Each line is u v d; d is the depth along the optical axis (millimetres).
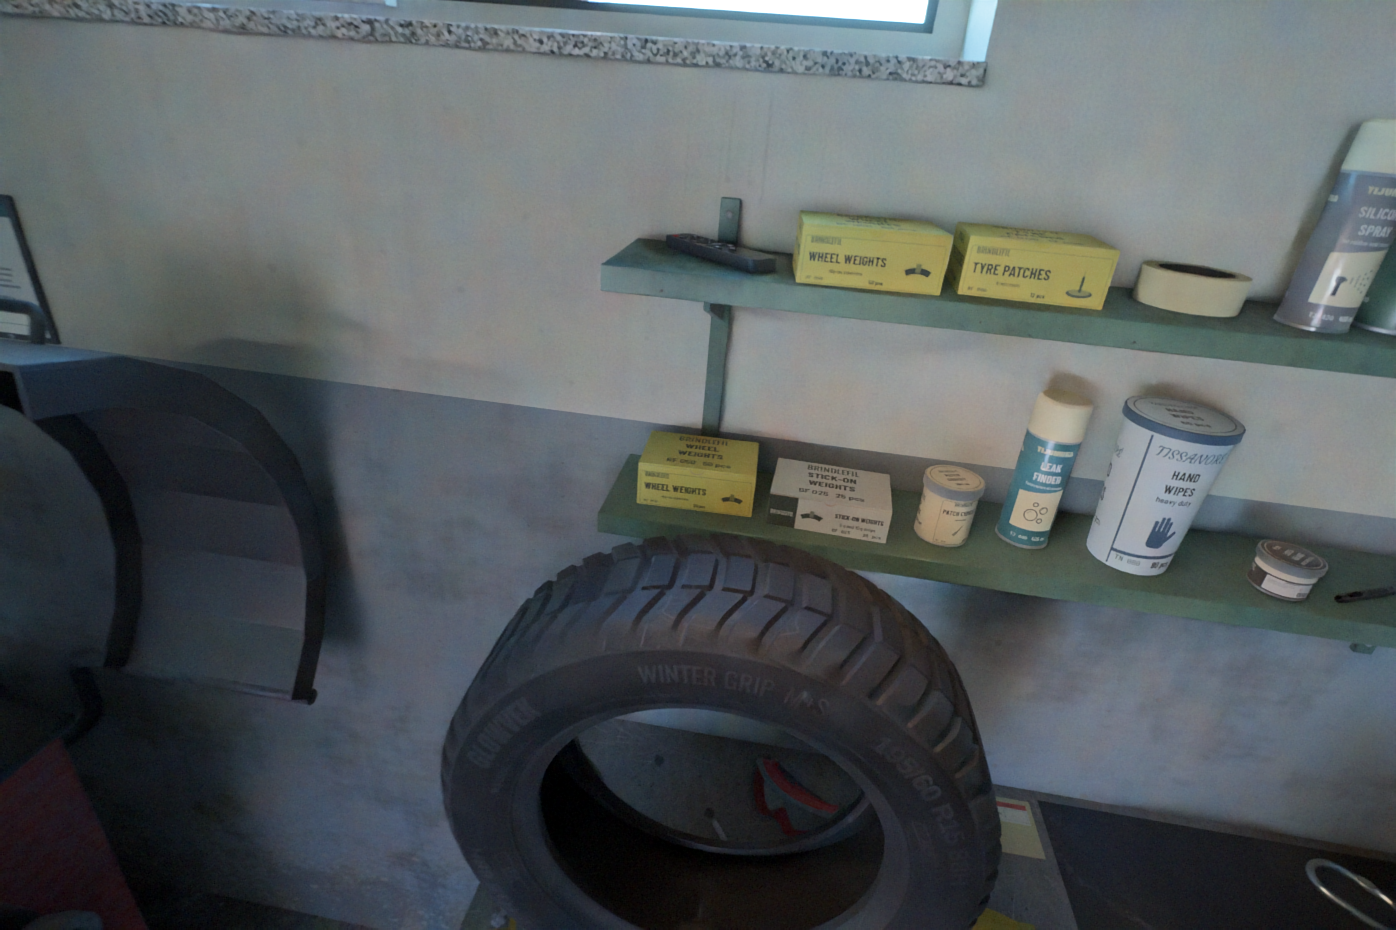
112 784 1743
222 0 1092
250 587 1288
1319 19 766
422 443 1175
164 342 1165
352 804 1632
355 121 965
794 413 1053
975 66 806
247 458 1161
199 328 1143
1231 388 945
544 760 760
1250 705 1154
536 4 1038
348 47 926
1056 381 975
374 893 1778
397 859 1699
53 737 1238
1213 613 872
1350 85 786
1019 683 1204
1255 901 1138
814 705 638
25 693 1635
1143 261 894
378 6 1062
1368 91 786
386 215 1016
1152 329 740
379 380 1135
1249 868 1189
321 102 961
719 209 944
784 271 834
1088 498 1042
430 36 878
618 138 924
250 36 938
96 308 1156
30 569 1451
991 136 860
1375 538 1003
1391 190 690
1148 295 814
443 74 922
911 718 651
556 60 895
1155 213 869
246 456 1159
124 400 833
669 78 885
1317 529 1010
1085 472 1025
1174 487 840
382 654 1404
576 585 765
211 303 1120
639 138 920
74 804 1318
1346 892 1163
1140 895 1133
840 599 718
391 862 1708
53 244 1117
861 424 1045
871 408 1032
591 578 750
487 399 1121
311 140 985
